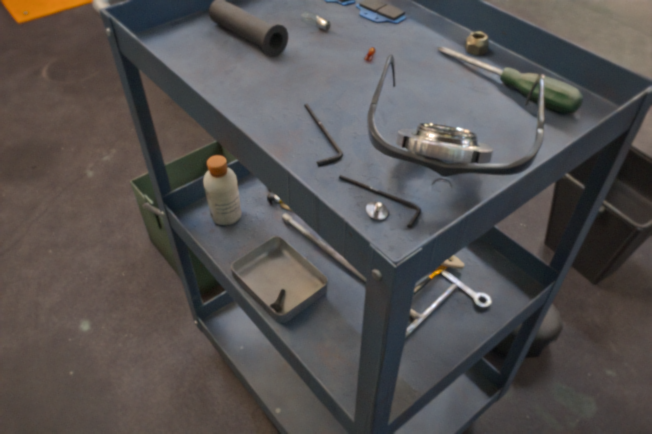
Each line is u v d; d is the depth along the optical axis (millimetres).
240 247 945
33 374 1260
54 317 1364
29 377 1255
